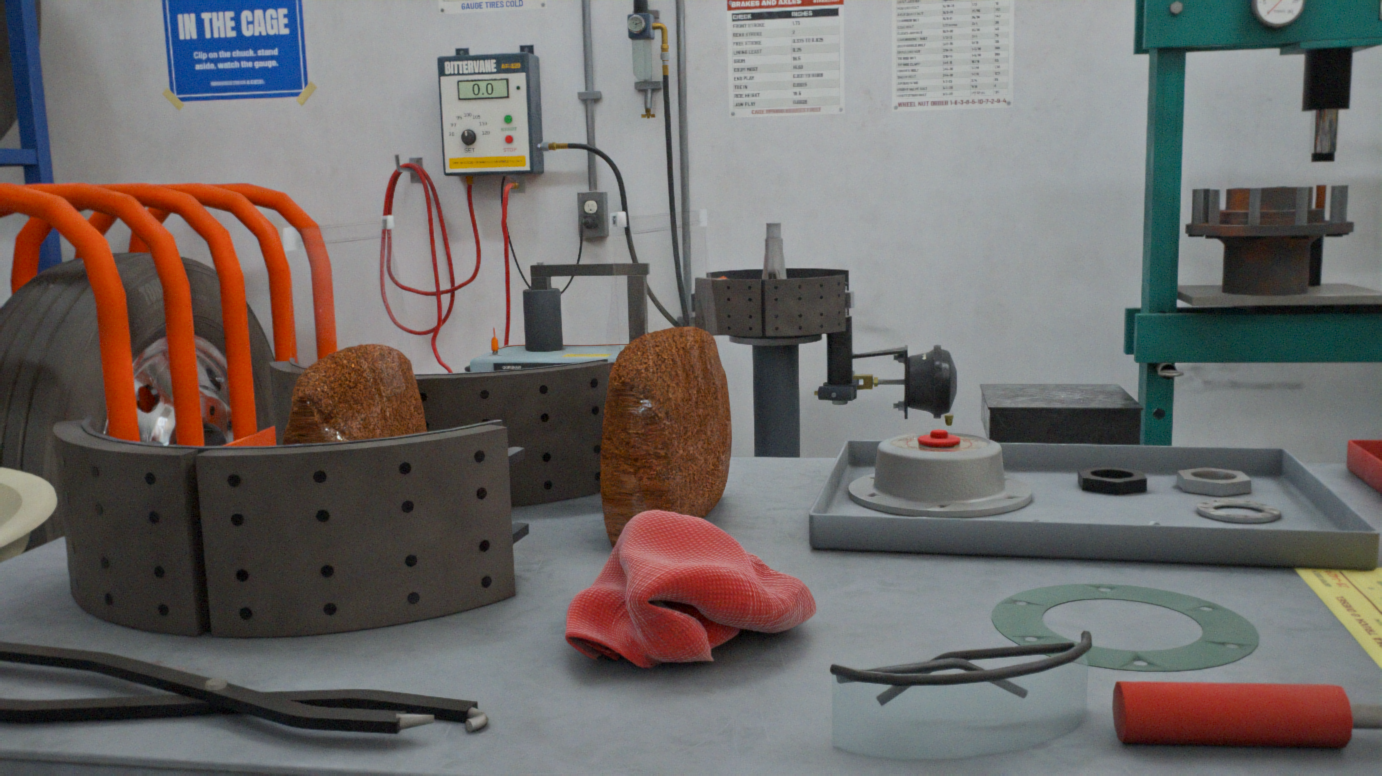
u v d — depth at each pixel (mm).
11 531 1132
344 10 3399
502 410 1153
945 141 3184
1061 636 801
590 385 1194
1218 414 3178
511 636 830
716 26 3235
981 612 852
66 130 3599
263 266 3563
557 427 1177
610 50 3292
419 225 3462
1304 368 3124
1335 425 3133
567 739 672
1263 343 2722
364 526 839
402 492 846
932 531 982
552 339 2980
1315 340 2702
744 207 3299
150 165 3572
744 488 1220
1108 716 682
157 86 3529
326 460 825
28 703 716
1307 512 1068
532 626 848
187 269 3018
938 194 3208
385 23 3385
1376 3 2584
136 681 744
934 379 2981
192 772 665
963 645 792
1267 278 2635
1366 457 1166
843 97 3209
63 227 2455
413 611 861
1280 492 1137
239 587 834
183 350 2714
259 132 3499
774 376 2940
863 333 3300
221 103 3504
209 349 3141
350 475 831
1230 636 793
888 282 3266
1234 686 641
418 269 3484
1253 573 919
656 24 3172
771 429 2963
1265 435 3166
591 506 1167
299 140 3482
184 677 733
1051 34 3098
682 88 3252
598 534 1071
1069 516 1076
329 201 3496
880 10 3159
